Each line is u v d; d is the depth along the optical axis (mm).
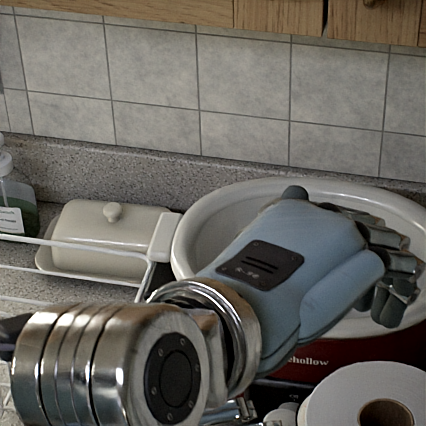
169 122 1413
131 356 490
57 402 507
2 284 1420
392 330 1102
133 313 505
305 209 671
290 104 1353
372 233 674
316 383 1152
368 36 903
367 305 766
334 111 1345
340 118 1350
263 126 1384
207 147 1425
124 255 1282
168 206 1487
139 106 1408
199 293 572
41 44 1380
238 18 920
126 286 1411
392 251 664
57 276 1428
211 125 1401
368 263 640
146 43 1344
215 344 547
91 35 1355
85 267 1416
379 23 893
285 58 1313
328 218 663
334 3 891
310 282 624
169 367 507
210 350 544
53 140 1470
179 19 934
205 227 1230
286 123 1373
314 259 632
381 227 696
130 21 1329
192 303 567
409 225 1219
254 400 1178
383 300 745
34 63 1402
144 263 1394
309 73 1319
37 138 1474
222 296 570
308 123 1365
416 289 710
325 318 615
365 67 1296
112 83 1394
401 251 694
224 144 1416
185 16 931
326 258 636
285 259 628
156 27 1326
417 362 1165
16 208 1427
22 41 1384
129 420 489
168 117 1408
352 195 1251
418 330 1130
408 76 1291
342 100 1333
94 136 1456
